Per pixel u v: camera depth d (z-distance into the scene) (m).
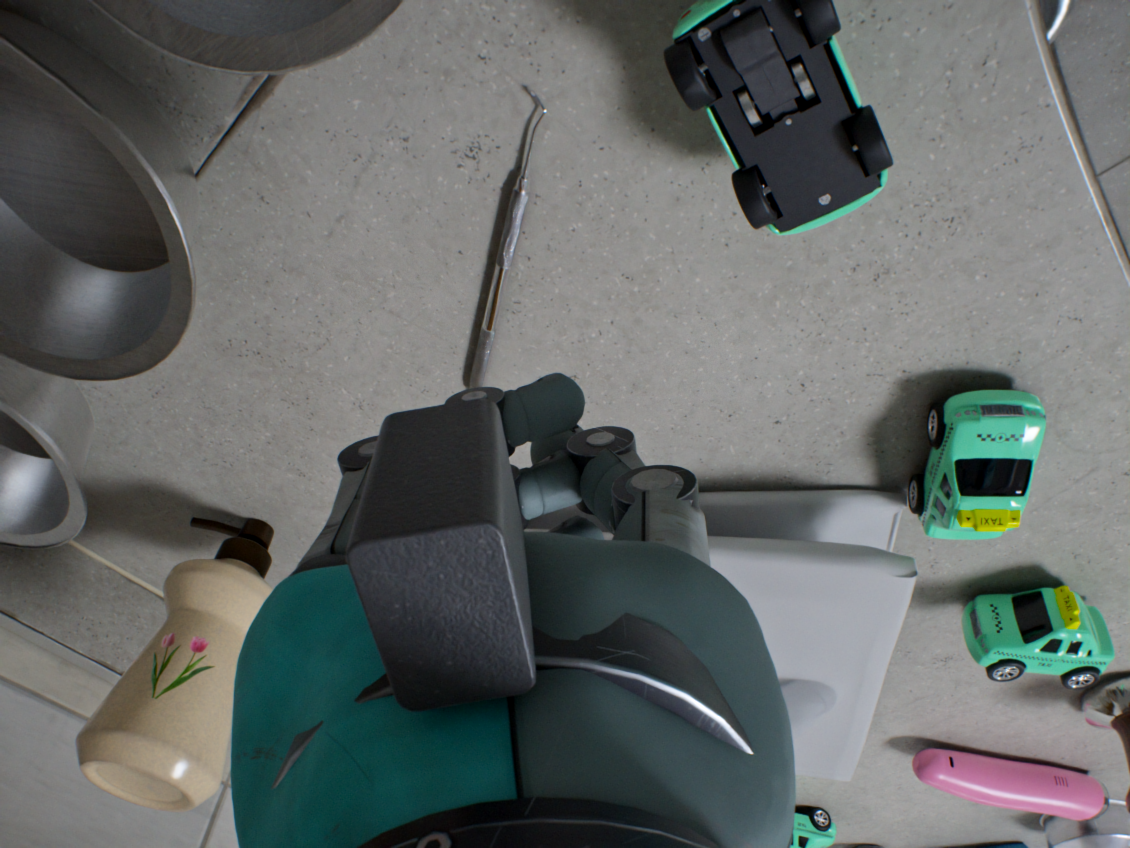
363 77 0.280
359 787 0.081
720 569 0.397
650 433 0.395
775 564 0.385
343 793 0.081
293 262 0.345
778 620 0.419
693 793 0.086
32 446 0.458
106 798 0.508
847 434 0.380
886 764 0.632
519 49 0.267
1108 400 0.344
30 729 0.489
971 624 0.445
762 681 0.106
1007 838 0.719
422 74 0.277
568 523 0.199
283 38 0.225
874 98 0.264
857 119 0.231
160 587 0.563
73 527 0.429
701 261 0.321
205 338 0.383
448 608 0.074
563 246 0.324
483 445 0.083
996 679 0.441
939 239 0.300
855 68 0.258
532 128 0.288
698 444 0.397
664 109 0.277
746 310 0.336
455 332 0.363
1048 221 0.288
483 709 0.084
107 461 0.464
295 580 0.108
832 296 0.326
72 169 0.318
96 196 0.326
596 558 0.104
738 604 0.114
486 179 0.306
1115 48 0.983
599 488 0.174
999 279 0.309
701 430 0.390
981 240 0.297
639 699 0.089
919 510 0.385
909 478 0.397
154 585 0.562
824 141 0.239
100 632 0.526
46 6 0.277
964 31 0.246
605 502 0.171
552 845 0.069
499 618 0.075
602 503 0.172
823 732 0.508
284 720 0.098
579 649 0.088
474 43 0.267
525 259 0.331
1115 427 0.355
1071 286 0.306
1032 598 0.435
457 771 0.080
